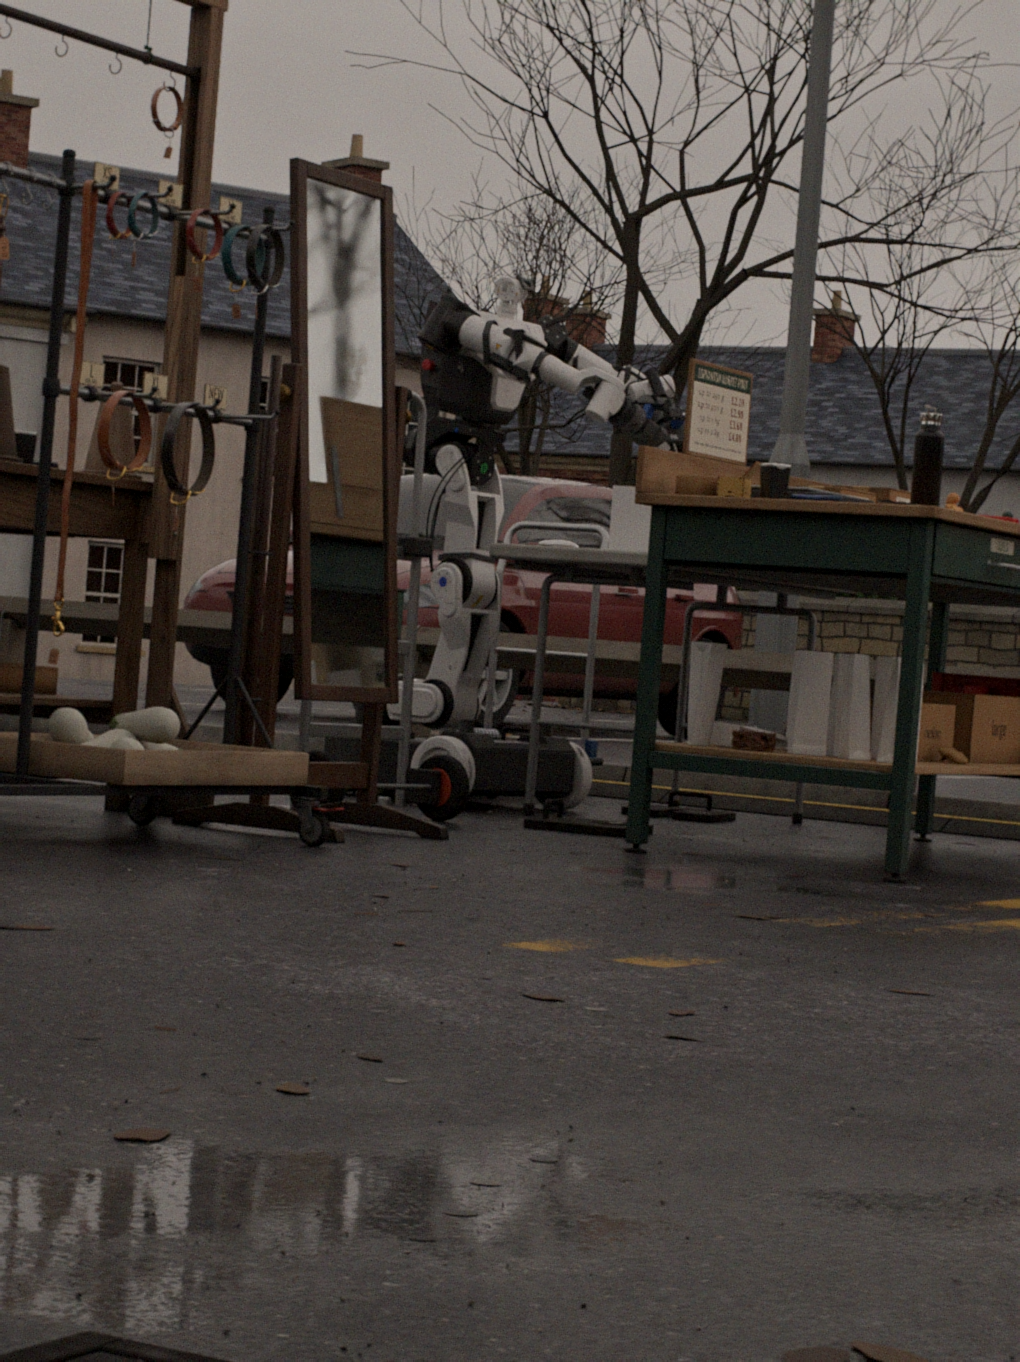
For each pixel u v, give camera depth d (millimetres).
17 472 6607
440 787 7647
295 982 3861
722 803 9443
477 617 8563
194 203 6982
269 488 6528
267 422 6526
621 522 8116
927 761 7208
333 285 6819
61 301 5907
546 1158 2666
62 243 5902
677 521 6957
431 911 5031
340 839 6557
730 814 8755
